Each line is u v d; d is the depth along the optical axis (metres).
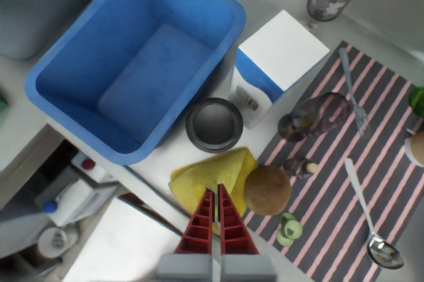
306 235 0.403
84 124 0.323
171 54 0.479
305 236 0.403
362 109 0.437
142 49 0.481
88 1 0.515
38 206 1.039
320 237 0.402
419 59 0.469
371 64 0.469
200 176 0.194
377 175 0.422
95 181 1.089
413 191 0.415
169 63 0.474
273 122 0.448
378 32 0.479
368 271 0.389
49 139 0.498
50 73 0.341
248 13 0.500
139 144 0.422
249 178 0.375
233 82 0.310
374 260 0.375
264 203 0.349
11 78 0.479
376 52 0.475
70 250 1.219
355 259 0.393
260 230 0.406
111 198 1.271
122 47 0.434
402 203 0.411
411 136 0.428
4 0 0.372
